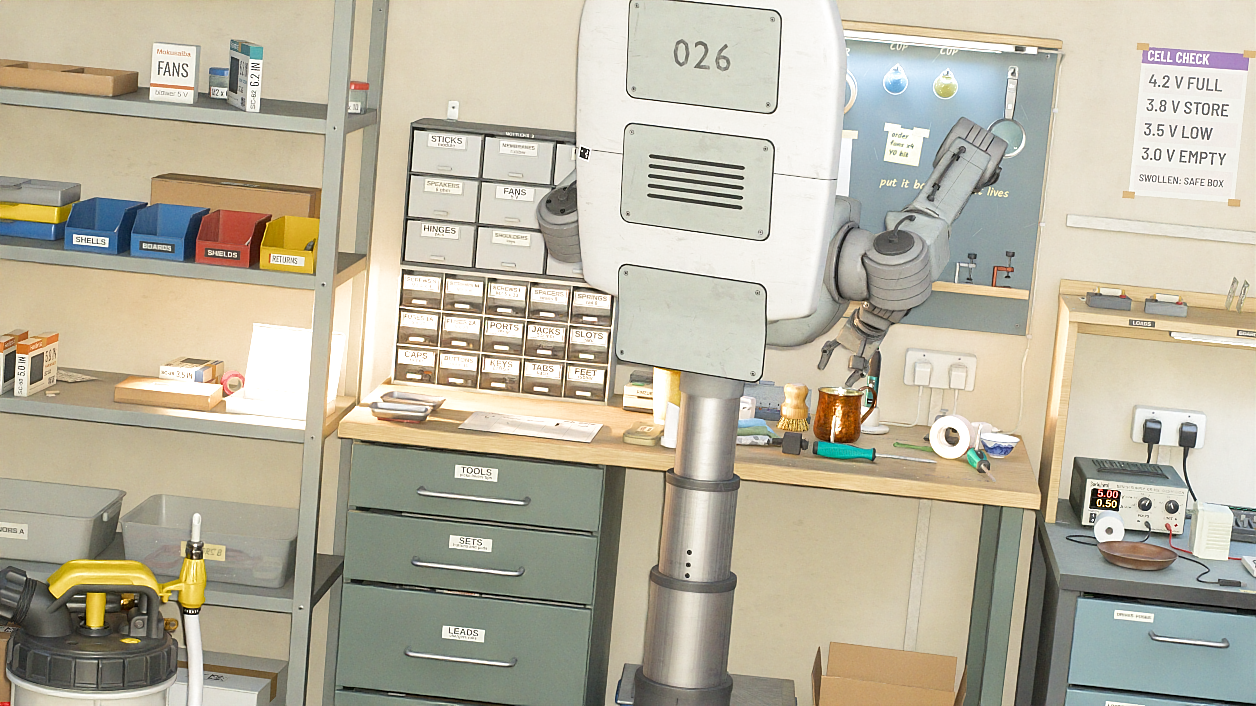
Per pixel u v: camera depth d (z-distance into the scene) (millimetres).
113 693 4242
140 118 5416
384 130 5376
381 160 5386
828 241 4061
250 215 5215
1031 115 5242
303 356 5282
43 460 5545
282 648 5562
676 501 4263
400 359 5278
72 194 5235
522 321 5402
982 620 5342
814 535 5427
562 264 5221
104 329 5490
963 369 5281
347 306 5438
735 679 5277
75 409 5095
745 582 5455
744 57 4014
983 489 4776
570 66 5324
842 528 5420
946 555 5410
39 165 5449
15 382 5131
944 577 5417
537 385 5377
